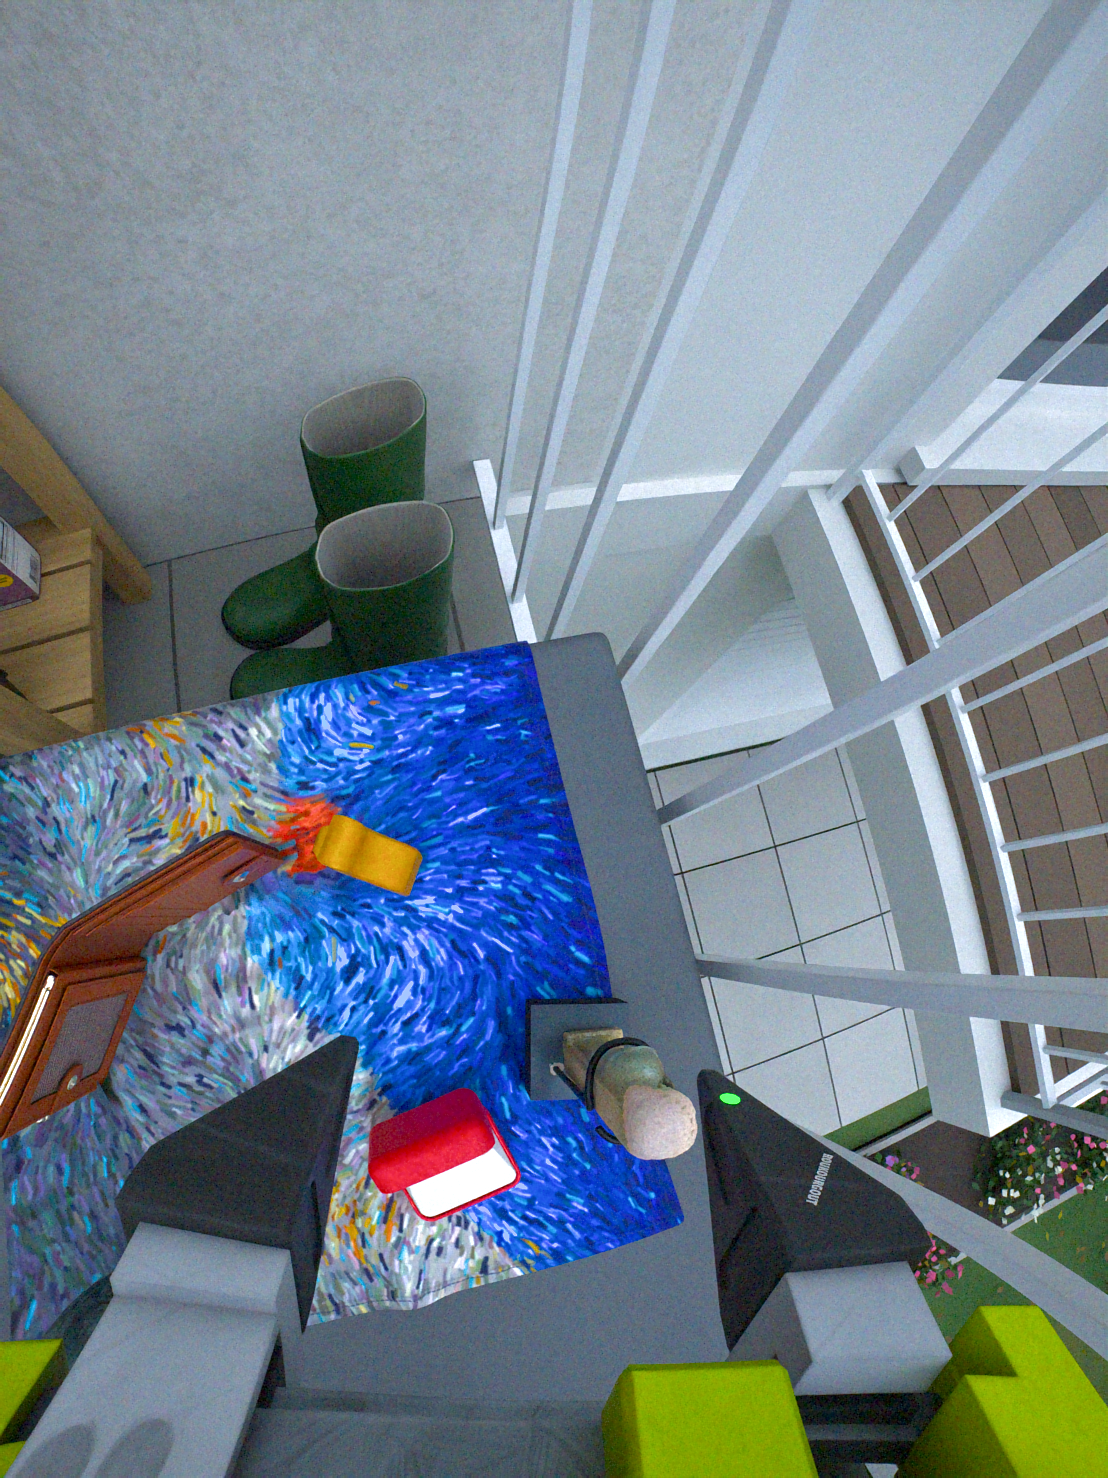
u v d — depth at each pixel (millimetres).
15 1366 74
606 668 425
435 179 486
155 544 891
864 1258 91
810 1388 80
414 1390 310
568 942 384
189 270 500
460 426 858
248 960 355
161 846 360
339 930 360
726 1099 136
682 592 386
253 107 397
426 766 394
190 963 348
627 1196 355
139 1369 68
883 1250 90
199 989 346
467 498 1032
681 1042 381
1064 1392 77
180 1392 67
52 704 662
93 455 675
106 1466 62
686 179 534
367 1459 67
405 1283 317
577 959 383
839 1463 91
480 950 376
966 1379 77
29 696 659
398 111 422
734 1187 118
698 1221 357
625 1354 331
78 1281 296
